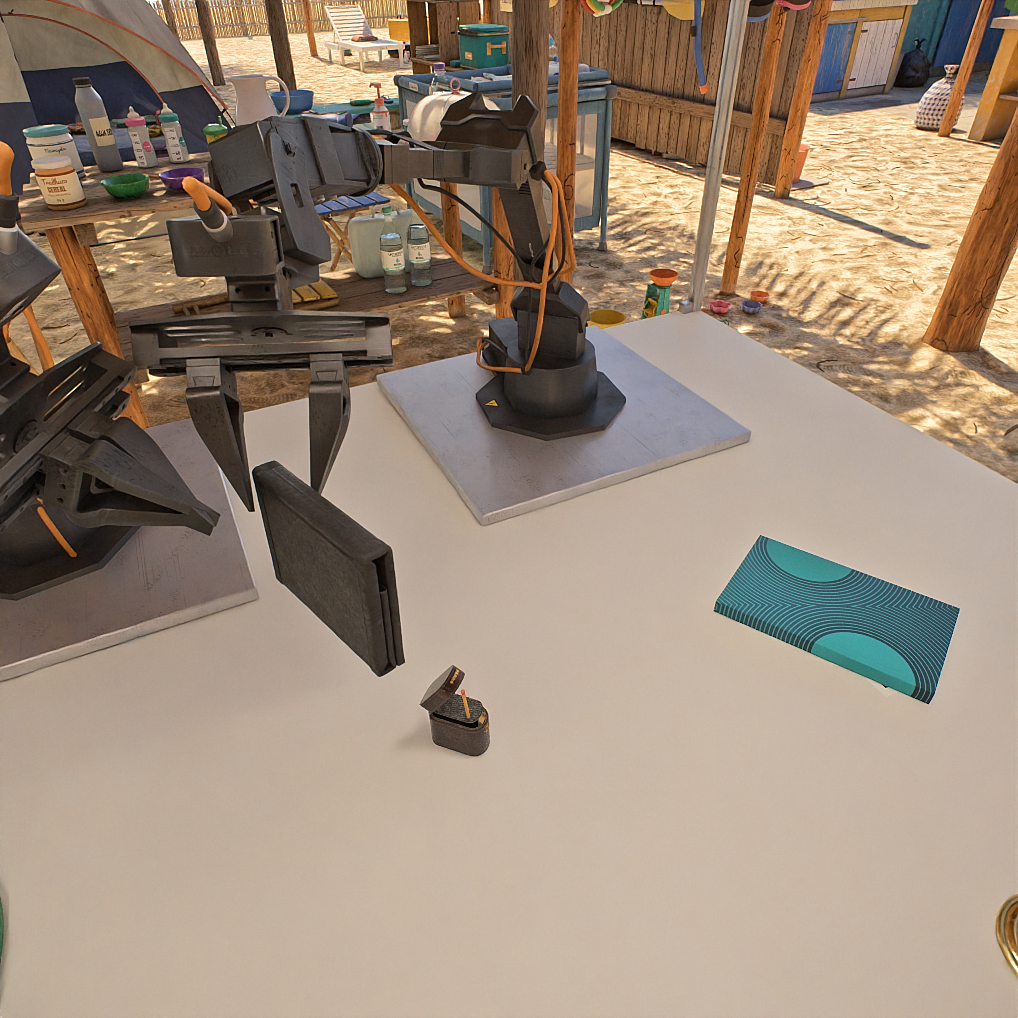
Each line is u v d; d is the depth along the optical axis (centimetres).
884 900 50.6
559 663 68.0
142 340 41.4
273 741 61.9
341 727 62.9
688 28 479.0
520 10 266.7
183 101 466.8
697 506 86.7
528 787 58.0
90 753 61.4
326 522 39.5
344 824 55.8
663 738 61.3
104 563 77.7
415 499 89.0
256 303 40.5
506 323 113.3
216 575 76.2
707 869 52.5
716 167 117.4
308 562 43.2
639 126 550.8
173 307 247.3
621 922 49.8
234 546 79.9
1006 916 49.3
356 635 41.9
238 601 74.6
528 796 57.4
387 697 65.3
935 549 79.6
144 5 443.8
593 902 50.9
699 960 47.8
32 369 217.6
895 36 718.6
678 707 63.8
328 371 43.1
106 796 58.2
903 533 81.9
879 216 416.8
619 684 65.9
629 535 82.7
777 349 281.6
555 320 94.4
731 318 306.3
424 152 56.2
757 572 75.1
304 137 44.5
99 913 51.0
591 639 70.3
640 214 429.5
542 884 51.9
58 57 567.0
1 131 431.8
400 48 986.9
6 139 433.3
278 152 41.7
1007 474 213.0
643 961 47.8
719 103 112.5
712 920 49.8
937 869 52.2
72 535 77.9
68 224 186.8
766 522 84.0
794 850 53.5
